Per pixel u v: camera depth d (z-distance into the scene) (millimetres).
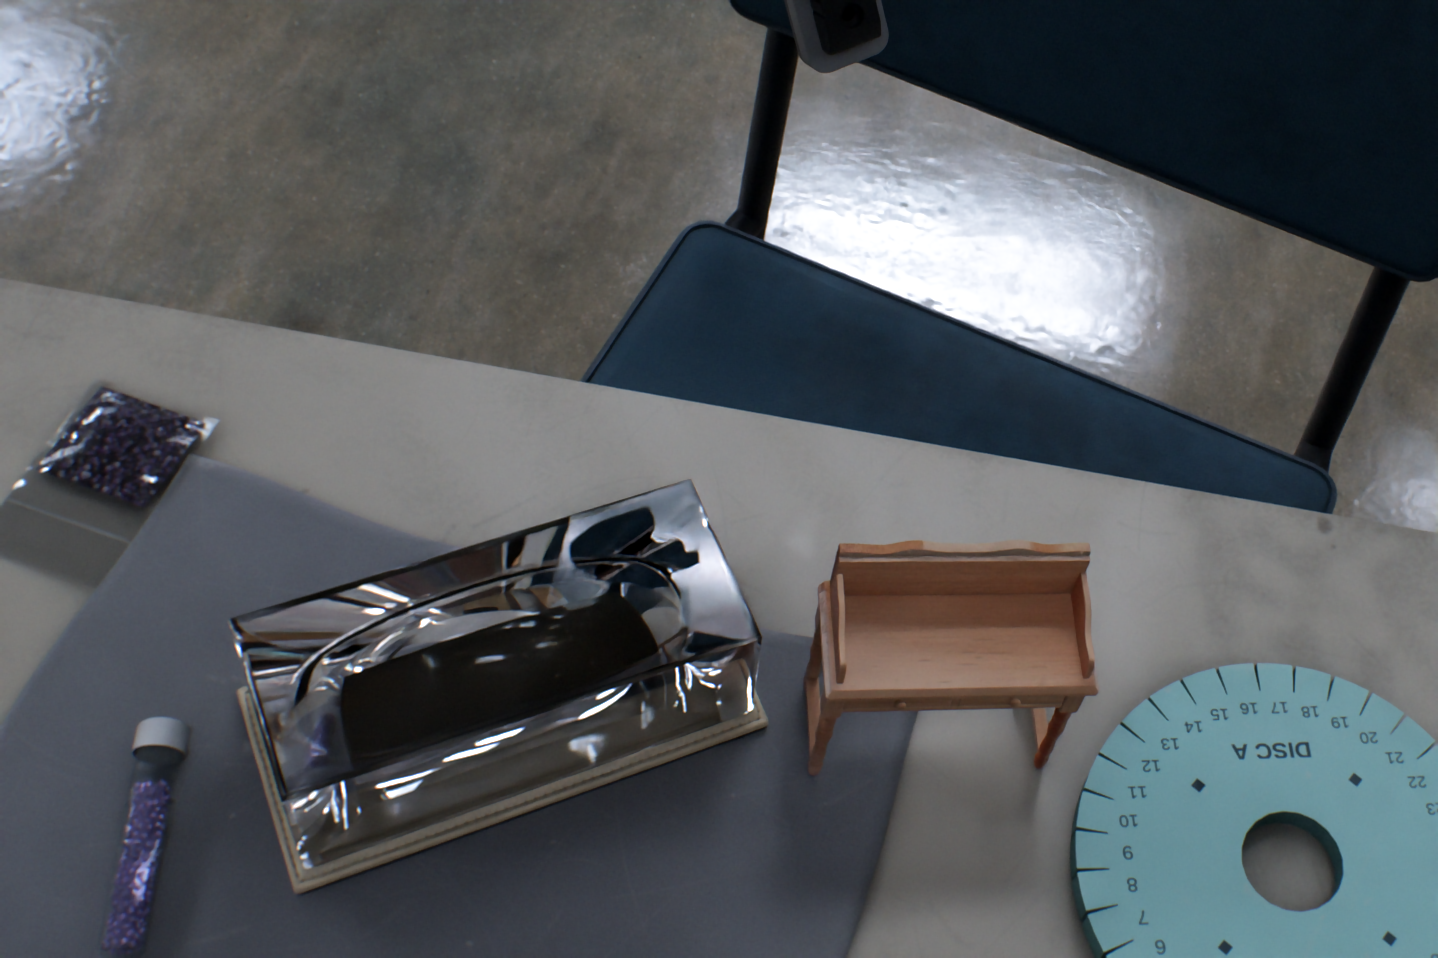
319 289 1639
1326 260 1839
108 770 629
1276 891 672
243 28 1798
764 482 737
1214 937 648
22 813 616
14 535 676
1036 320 1741
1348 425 1726
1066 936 650
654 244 1724
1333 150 967
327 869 616
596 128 1793
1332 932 655
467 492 715
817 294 1135
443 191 1722
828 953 631
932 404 1101
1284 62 944
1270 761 690
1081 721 699
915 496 744
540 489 720
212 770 635
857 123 1848
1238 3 932
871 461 751
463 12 1854
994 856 663
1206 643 726
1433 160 951
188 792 630
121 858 604
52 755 629
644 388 1077
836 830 657
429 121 1767
